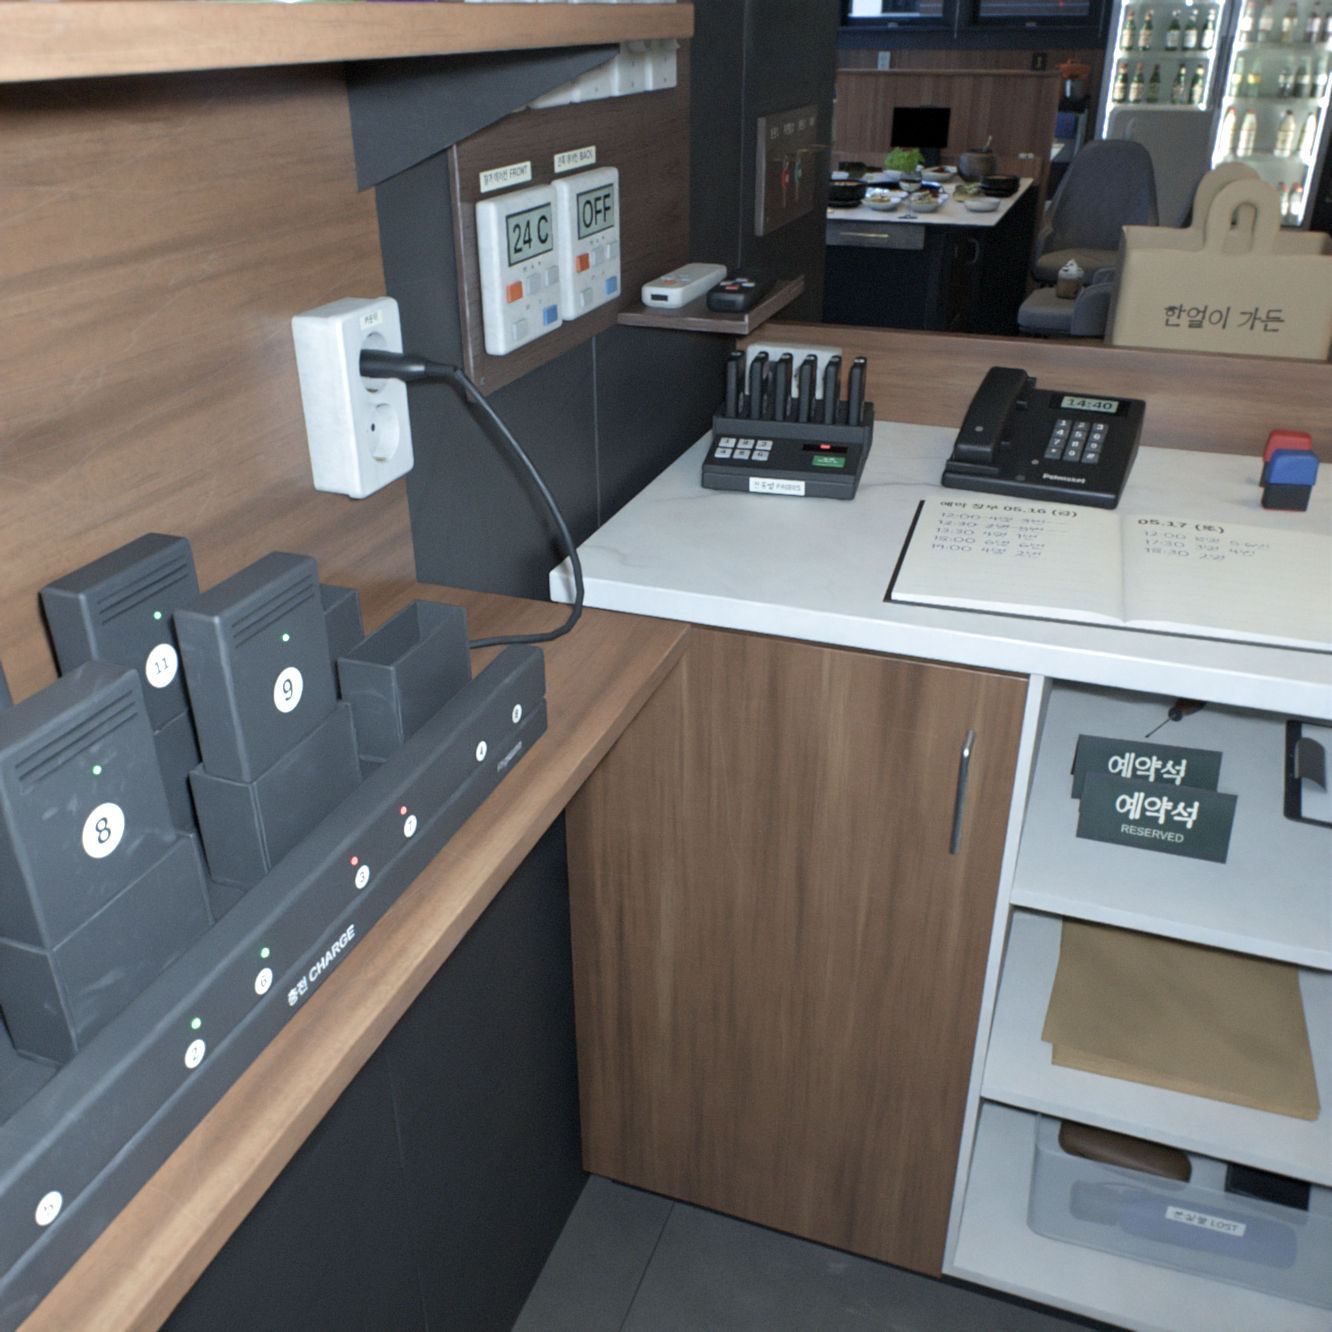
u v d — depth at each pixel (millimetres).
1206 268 1603
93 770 474
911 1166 1390
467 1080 1263
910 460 1495
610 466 1365
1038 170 5481
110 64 338
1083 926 1537
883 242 4479
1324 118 7244
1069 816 1328
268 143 743
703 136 1476
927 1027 1295
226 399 744
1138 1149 1553
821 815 1224
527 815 701
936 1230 1420
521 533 1181
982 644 1081
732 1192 1512
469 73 774
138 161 651
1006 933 1321
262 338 766
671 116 1347
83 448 647
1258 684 1013
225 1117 511
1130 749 1337
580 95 1105
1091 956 1488
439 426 1007
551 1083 1497
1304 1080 1318
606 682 838
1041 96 5425
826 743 1185
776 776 1222
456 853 669
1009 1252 1476
